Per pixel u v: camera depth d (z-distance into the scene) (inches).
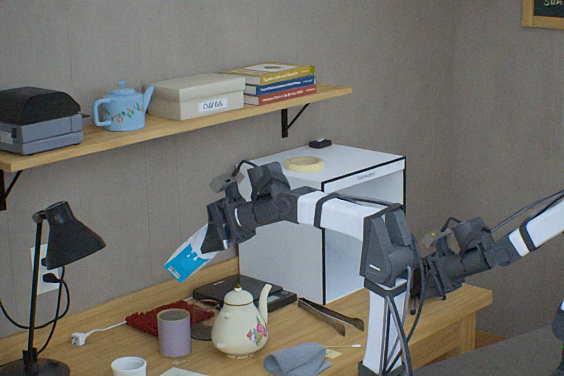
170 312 98.41
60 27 95.72
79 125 91.13
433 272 99.83
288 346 99.28
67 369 93.42
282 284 112.50
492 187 142.03
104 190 102.43
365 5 126.80
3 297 95.67
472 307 109.44
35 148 88.16
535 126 135.78
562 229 92.88
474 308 109.76
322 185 105.89
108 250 103.93
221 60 111.06
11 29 91.95
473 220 96.94
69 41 96.72
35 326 98.52
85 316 102.13
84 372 94.37
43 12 94.11
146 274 108.05
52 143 89.35
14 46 92.46
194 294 110.53
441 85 140.84
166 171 107.89
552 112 133.73
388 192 117.76
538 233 93.96
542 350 100.95
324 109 124.26
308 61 120.95
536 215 96.07
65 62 96.75
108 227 103.49
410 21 133.76
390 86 132.77
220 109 103.68
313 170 109.98
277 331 102.76
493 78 138.52
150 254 108.05
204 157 111.46
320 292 109.06
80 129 91.28
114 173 103.01
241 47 112.88
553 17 130.02
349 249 123.26
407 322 104.17
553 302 139.14
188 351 97.75
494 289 145.05
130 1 101.10
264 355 97.43
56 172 97.95
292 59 118.96
